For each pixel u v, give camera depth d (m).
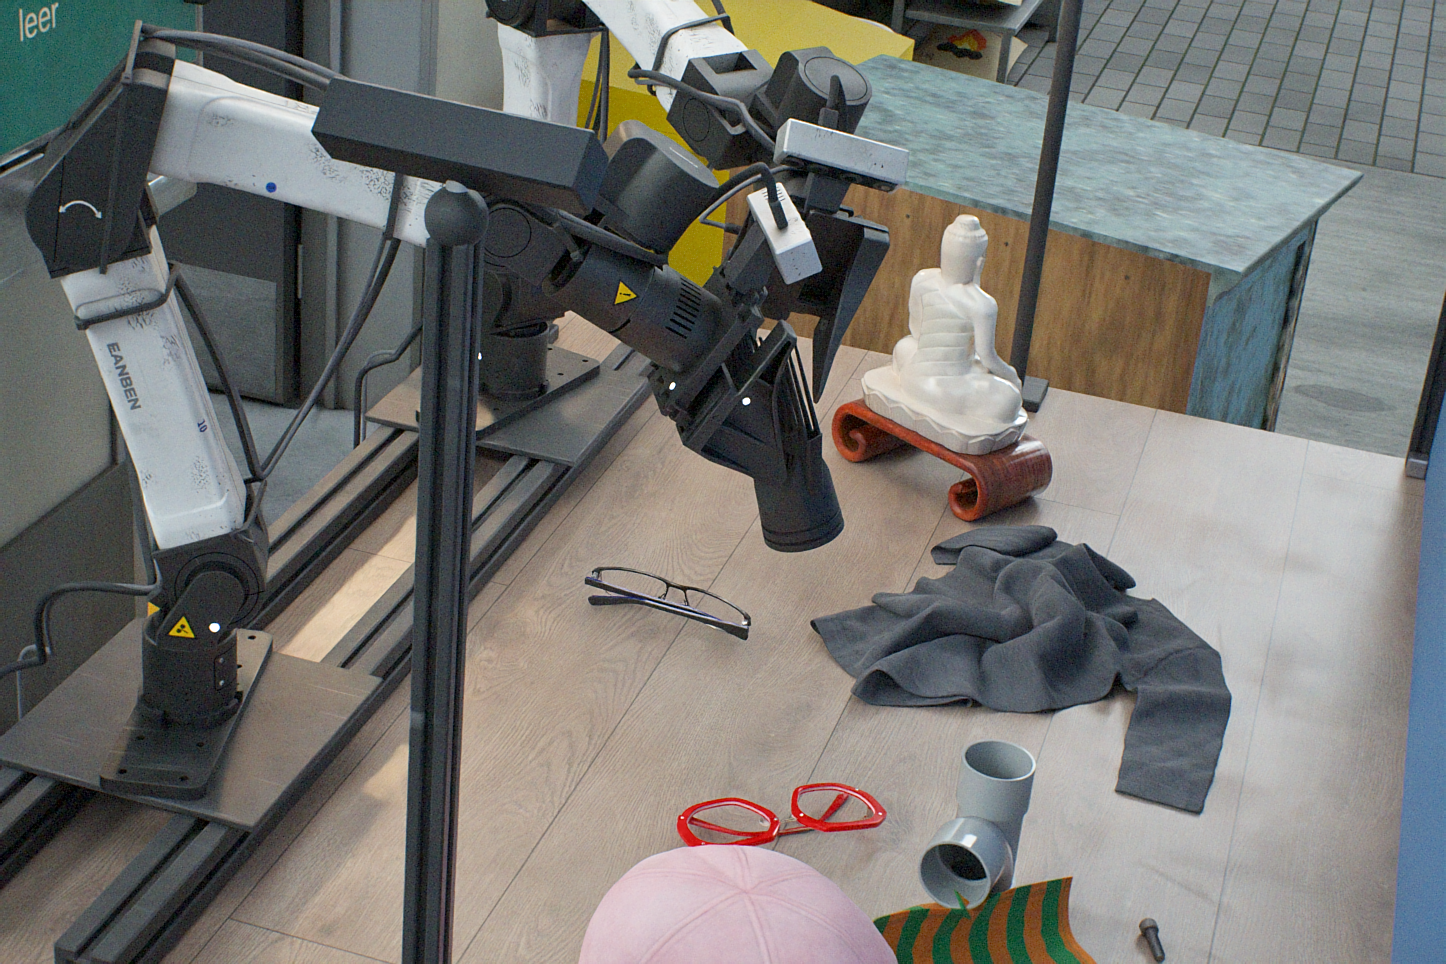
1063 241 2.472
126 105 1.344
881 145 1.599
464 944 1.456
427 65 3.956
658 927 1.252
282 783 1.514
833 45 4.535
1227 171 2.677
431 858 1.123
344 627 1.789
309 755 1.545
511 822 1.577
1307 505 2.134
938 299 2.034
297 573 1.824
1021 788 1.464
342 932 1.456
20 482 2.979
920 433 2.064
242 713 1.578
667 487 2.052
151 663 1.534
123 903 1.403
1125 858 1.603
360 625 1.714
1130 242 2.432
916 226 2.559
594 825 1.583
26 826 1.478
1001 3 6.138
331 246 4.103
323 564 1.860
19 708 1.651
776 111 1.687
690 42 1.750
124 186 1.365
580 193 0.954
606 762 1.653
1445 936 1.239
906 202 2.556
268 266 4.110
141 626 1.674
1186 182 2.627
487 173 0.960
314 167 1.398
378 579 1.860
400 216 1.414
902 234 2.571
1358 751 1.756
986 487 2.017
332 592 1.835
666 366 1.501
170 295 1.442
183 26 2.652
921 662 1.786
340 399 4.237
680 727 1.703
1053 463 2.168
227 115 1.375
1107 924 1.533
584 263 1.443
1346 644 1.904
